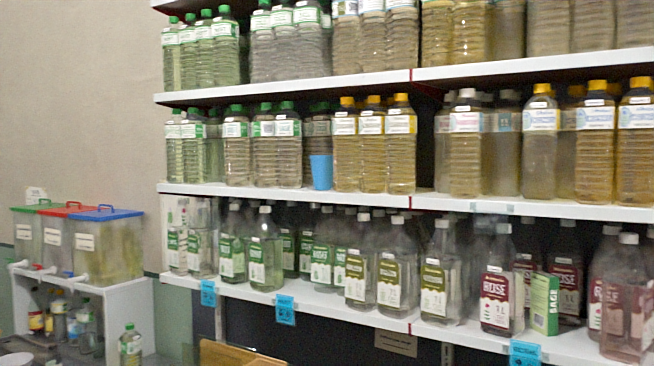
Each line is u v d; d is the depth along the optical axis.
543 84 1.115
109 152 2.426
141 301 2.261
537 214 1.110
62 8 2.556
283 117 1.493
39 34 2.687
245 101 1.779
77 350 2.369
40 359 2.262
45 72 2.681
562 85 1.337
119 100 2.357
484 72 1.151
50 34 2.631
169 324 2.272
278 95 1.575
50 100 2.673
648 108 0.998
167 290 2.264
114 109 2.382
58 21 2.583
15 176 2.927
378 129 1.332
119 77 2.345
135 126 2.307
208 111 1.979
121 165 2.382
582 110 1.064
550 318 1.194
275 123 1.510
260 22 1.518
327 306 1.438
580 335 1.205
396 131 1.292
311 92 1.493
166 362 2.229
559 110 1.121
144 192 2.304
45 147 2.731
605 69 1.075
